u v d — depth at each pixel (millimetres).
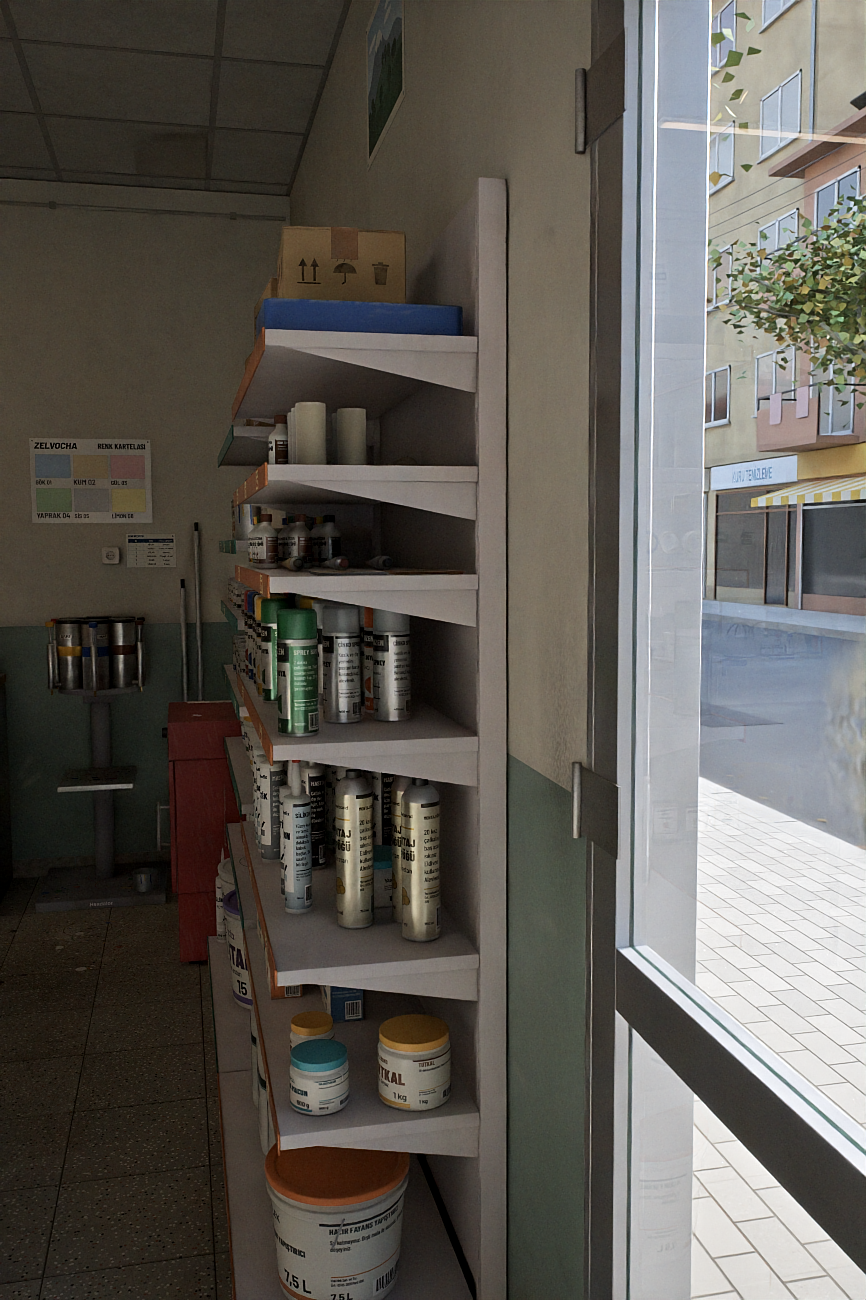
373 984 1809
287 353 1747
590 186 1400
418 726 1901
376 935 1921
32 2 3146
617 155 1313
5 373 4704
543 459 1604
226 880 3468
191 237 4822
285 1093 1923
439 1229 2129
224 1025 3041
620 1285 1425
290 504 2668
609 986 1406
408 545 2389
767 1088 1027
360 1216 1867
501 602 1786
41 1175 2570
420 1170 2330
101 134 4158
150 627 4923
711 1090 1137
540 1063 1690
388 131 2666
